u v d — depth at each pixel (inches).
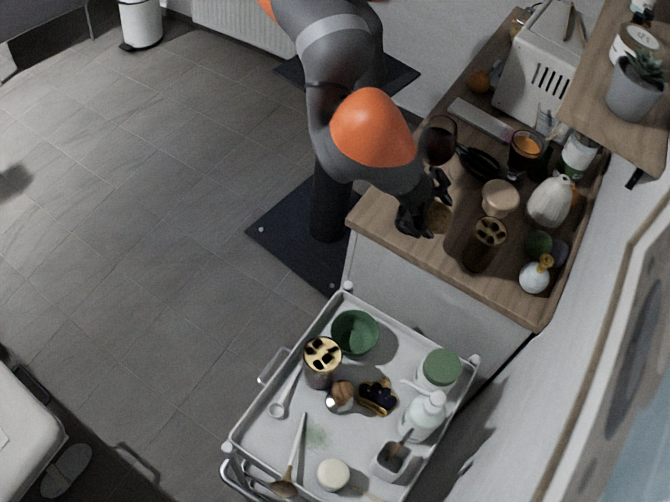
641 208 31.73
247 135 102.95
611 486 14.63
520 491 24.87
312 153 101.64
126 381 74.17
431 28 90.05
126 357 76.25
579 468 18.37
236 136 102.57
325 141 35.42
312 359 41.03
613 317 25.26
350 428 42.82
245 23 106.29
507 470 29.89
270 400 43.57
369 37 35.87
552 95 54.60
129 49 113.93
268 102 108.60
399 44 96.49
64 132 100.34
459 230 50.95
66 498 62.91
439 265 48.57
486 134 58.81
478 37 86.05
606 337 24.59
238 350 78.91
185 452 69.45
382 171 35.25
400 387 45.17
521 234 51.40
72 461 64.94
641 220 30.40
